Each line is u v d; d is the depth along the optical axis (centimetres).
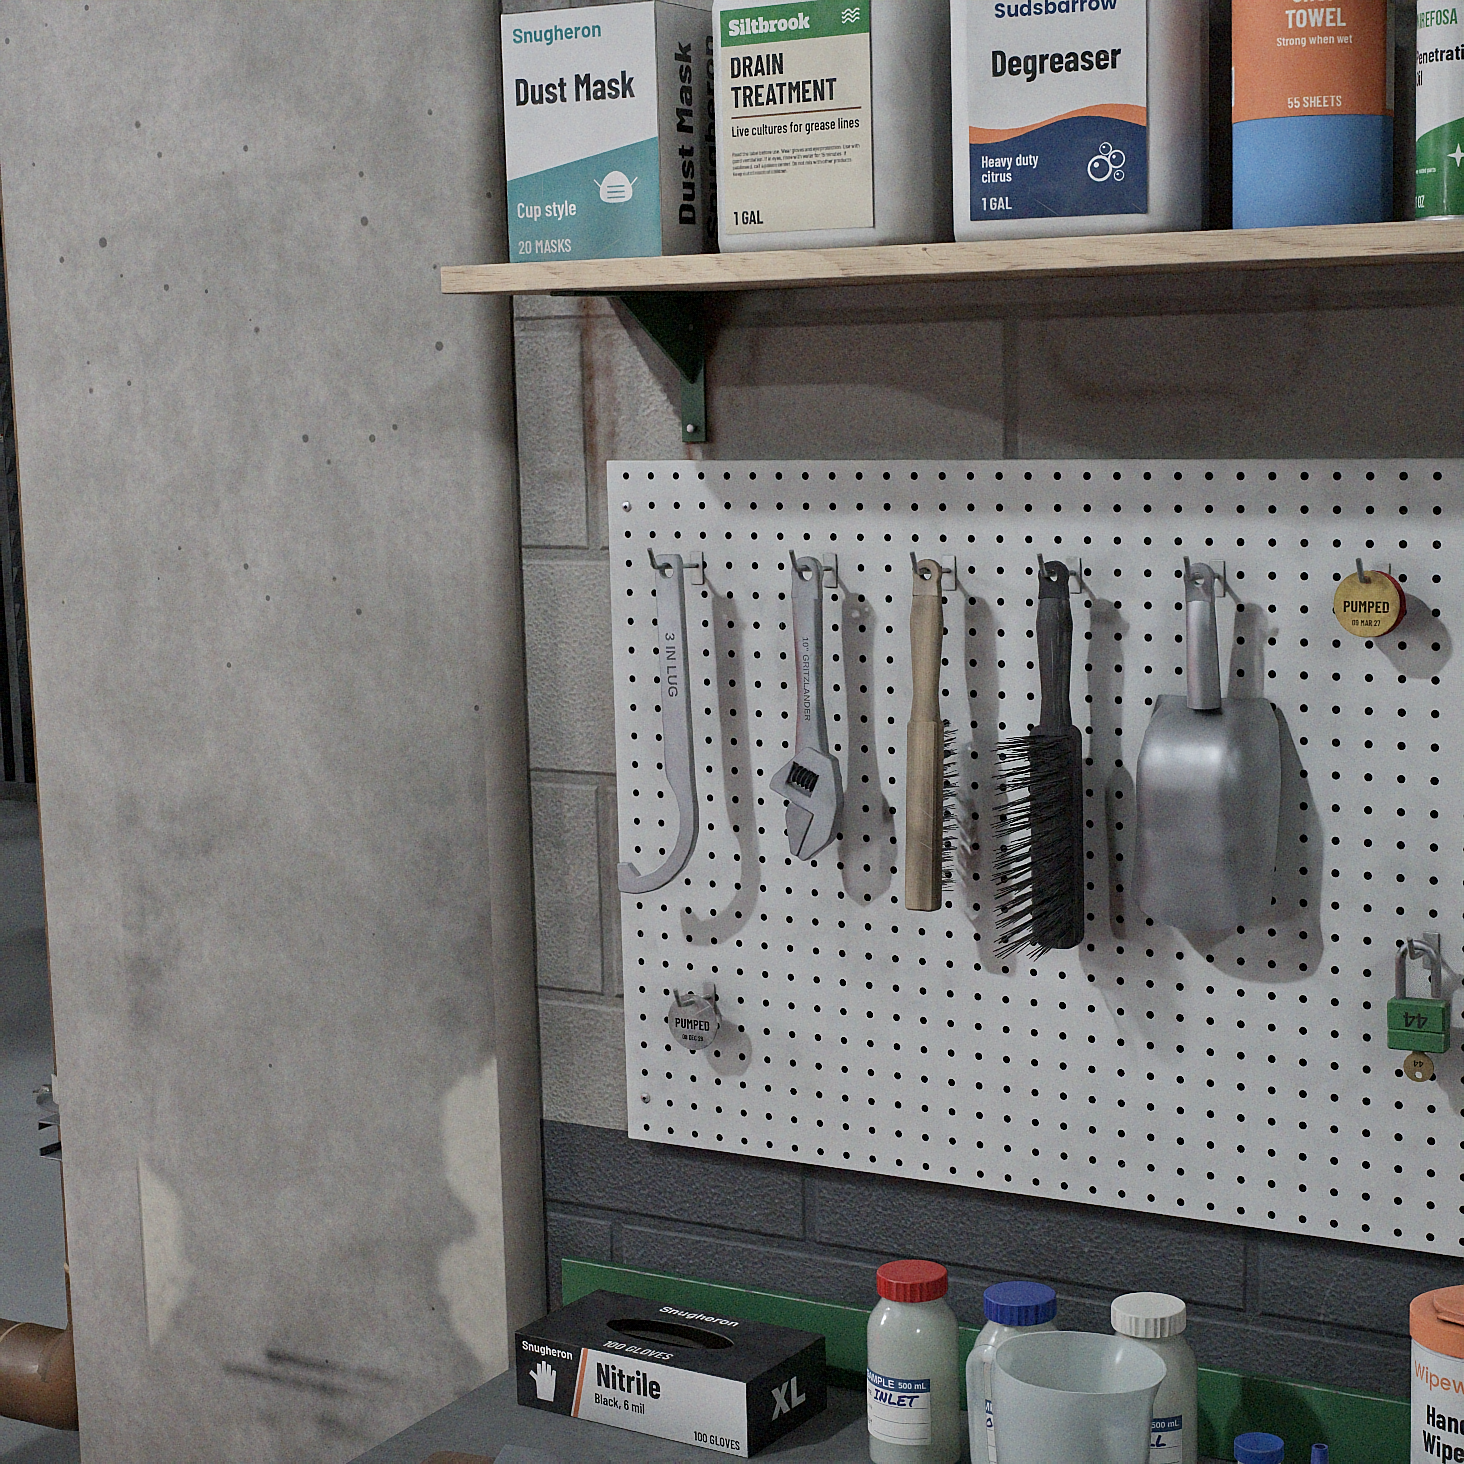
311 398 254.0
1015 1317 214.0
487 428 245.5
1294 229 184.0
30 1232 578.9
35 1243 571.6
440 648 250.3
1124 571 216.9
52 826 277.8
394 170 245.8
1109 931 221.7
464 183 242.2
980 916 227.4
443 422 246.8
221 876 267.3
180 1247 276.7
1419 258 189.1
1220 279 211.9
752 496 233.0
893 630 227.9
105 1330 283.6
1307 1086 215.0
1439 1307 198.9
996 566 222.4
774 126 212.1
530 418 245.7
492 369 244.9
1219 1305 223.4
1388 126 192.7
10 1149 640.8
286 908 263.7
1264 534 210.7
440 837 253.2
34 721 296.9
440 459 247.5
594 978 250.3
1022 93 200.6
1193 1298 224.5
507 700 249.1
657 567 230.6
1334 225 182.6
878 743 230.0
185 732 267.2
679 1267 249.8
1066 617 215.1
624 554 240.2
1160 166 197.6
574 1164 254.2
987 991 228.0
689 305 235.0
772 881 237.0
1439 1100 209.7
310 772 260.0
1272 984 215.3
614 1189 252.3
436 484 248.1
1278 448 211.3
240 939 267.2
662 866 235.8
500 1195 255.3
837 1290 241.6
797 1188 242.3
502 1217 255.5
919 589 221.1
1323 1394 217.9
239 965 267.7
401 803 255.0
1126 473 215.7
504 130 243.0
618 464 239.3
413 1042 258.1
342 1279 266.4
